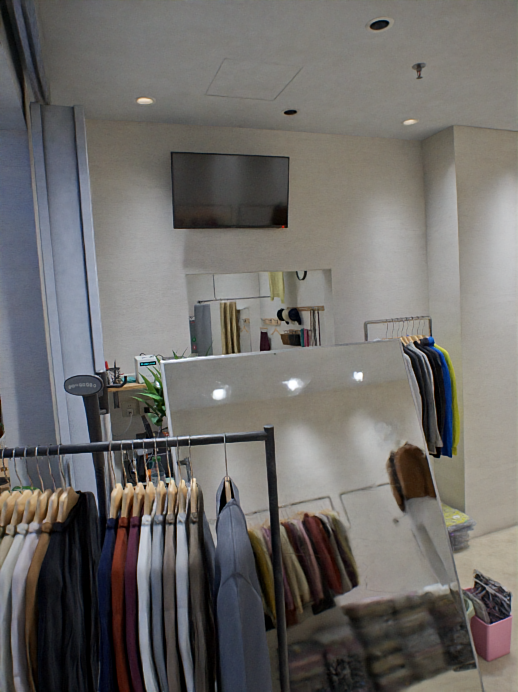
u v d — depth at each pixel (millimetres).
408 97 2676
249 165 2867
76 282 2102
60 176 2053
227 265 3018
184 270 2929
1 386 2167
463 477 3358
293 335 6614
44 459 2246
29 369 2203
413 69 2331
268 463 1222
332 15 1849
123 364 2839
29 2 1345
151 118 2753
